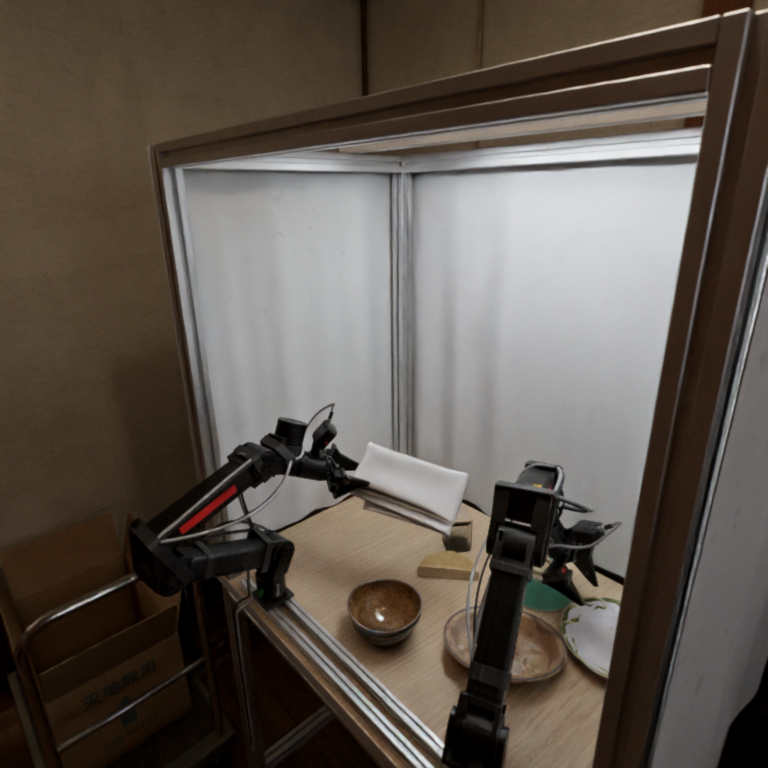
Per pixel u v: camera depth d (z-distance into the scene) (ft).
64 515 6.247
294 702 6.292
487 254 4.126
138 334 6.348
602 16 5.244
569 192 3.488
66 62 5.244
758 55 0.981
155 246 6.245
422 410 5.051
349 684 3.035
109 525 6.231
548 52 5.714
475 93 1.445
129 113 5.731
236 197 3.633
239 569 3.323
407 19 6.941
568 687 3.066
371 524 4.624
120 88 5.618
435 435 5.057
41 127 5.227
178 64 5.954
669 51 1.061
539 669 3.152
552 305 3.791
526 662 3.203
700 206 1.084
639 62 1.130
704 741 1.794
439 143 3.361
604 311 3.500
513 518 2.753
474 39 6.312
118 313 6.135
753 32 0.979
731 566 1.484
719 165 1.043
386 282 4.762
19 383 5.612
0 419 5.569
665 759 1.661
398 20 7.049
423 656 3.290
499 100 1.368
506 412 4.304
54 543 5.867
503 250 3.962
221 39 6.212
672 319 1.176
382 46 7.353
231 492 3.150
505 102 1.353
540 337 3.934
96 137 5.571
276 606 3.627
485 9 6.119
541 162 3.406
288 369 4.221
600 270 3.450
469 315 4.391
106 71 5.494
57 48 5.169
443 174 4.243
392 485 3.602
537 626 3.353
